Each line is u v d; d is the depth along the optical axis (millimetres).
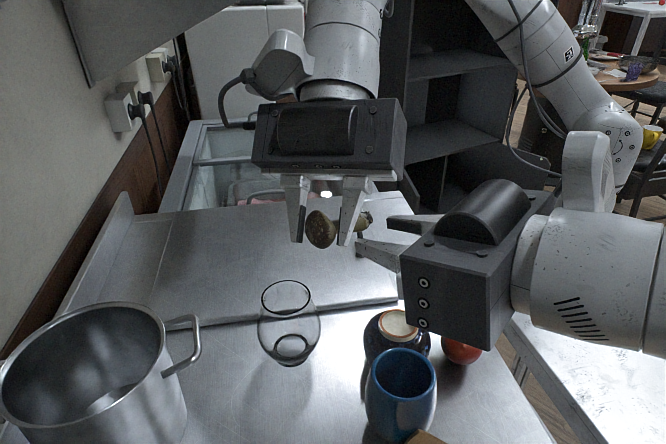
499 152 2365
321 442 490
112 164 940
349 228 341
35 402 448
